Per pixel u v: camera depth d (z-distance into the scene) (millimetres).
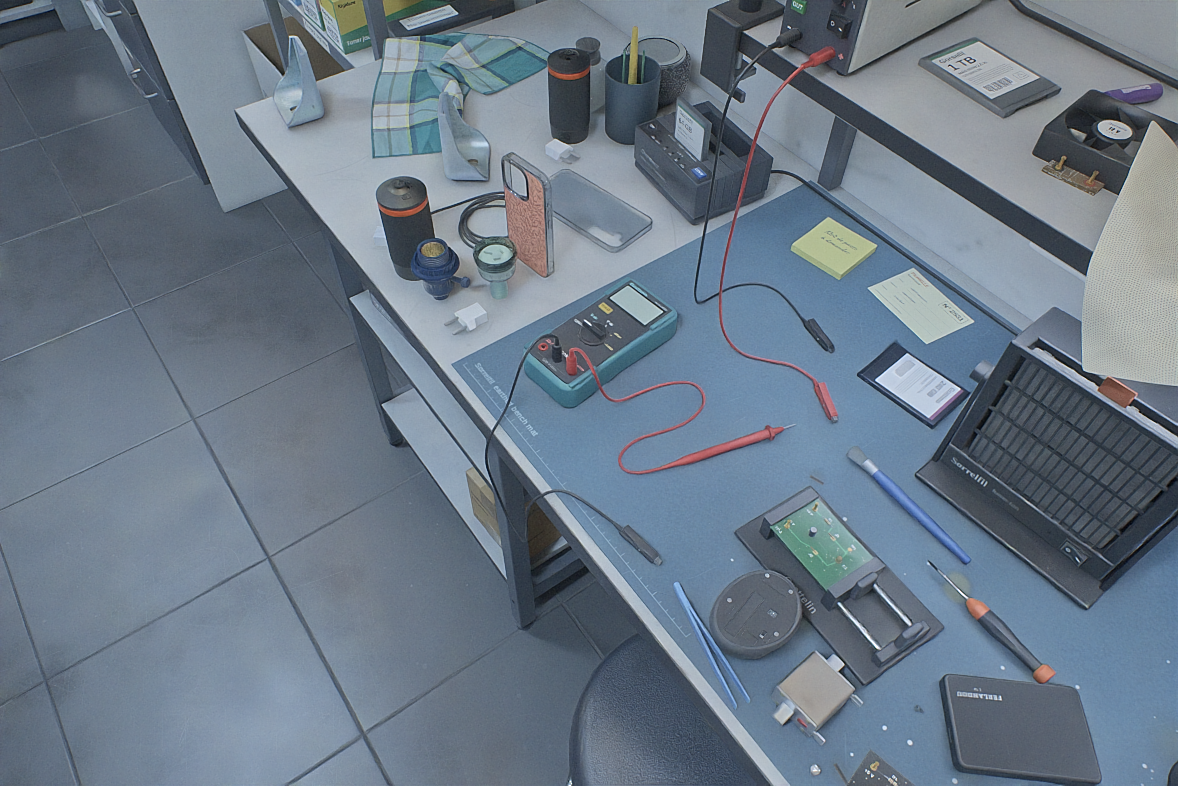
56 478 1957
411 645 1713
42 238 2451
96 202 2549
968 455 834
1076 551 783
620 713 1018
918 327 1021
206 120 2311
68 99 2870
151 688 1663
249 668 1686
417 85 1335
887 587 806
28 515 1898
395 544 1852
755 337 1012
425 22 1514
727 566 829
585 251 1106
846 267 1071
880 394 959
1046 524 800
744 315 1034
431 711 1633
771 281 1069
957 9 820
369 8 1358
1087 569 789
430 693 1654
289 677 1674
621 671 1050
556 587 1789
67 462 1984
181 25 2122
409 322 1029
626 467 899
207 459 1988
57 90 2901
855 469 897
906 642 740
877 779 706
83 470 1970
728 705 747
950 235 1077
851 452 896
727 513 865
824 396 941
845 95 762
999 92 751
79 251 2419
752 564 830
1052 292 996
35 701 1650
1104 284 629
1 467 1976
